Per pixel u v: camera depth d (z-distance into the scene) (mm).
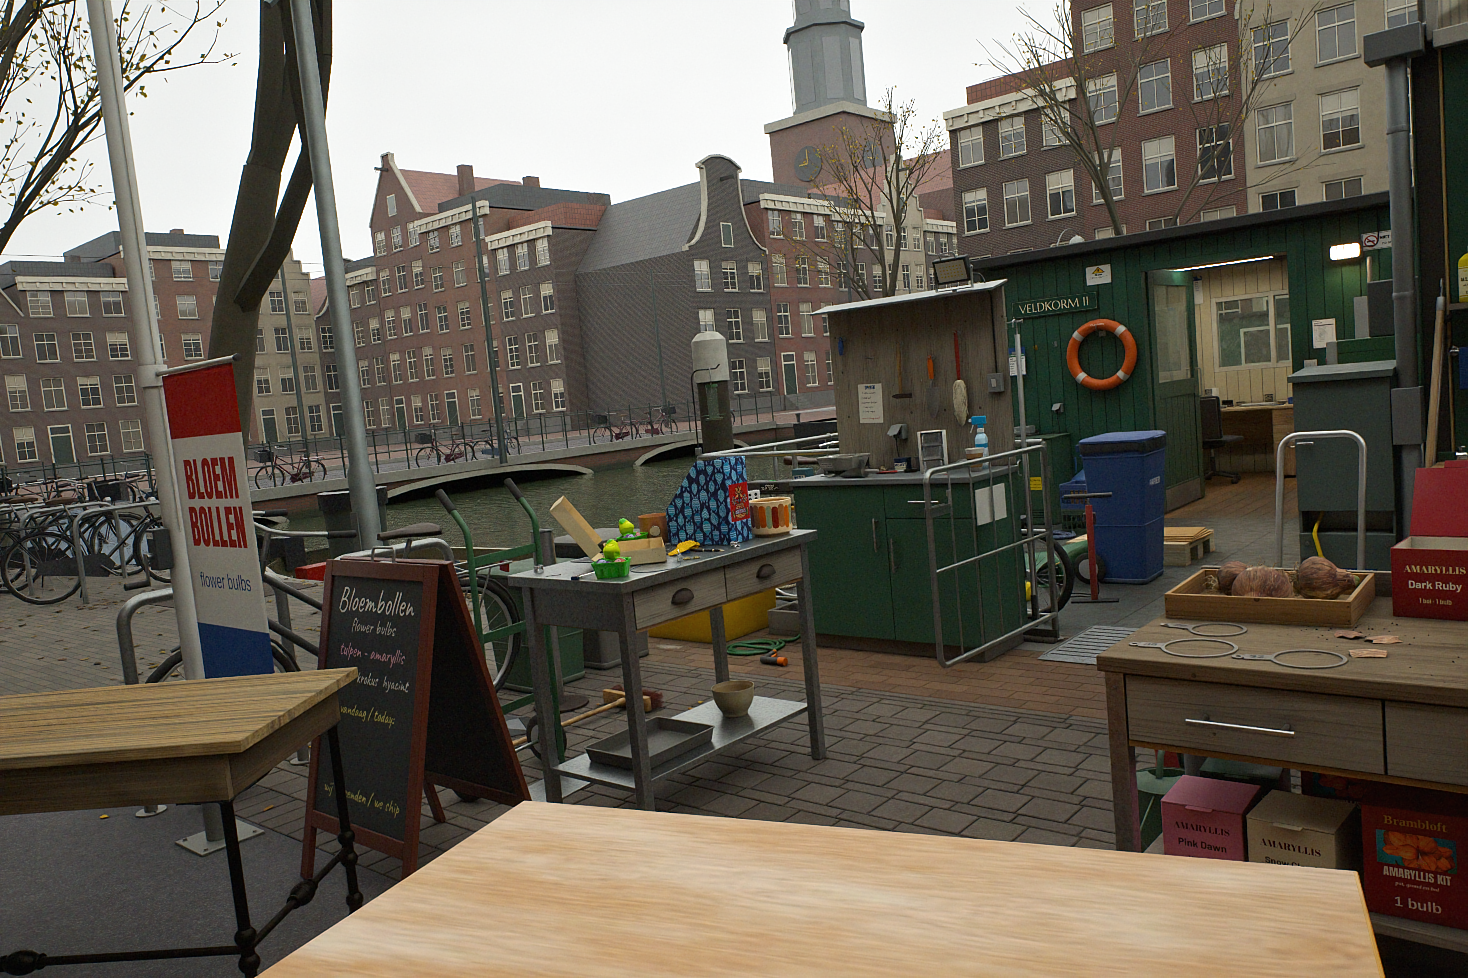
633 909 1422
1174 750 1892
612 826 1707
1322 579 2112
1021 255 9371
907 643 5399
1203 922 1254
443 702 3448
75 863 3709
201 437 3478
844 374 5920
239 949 2363
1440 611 1962
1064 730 4090
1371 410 4073
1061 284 9298
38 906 3383
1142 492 6414
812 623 3995
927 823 3365
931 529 4531
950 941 1266
